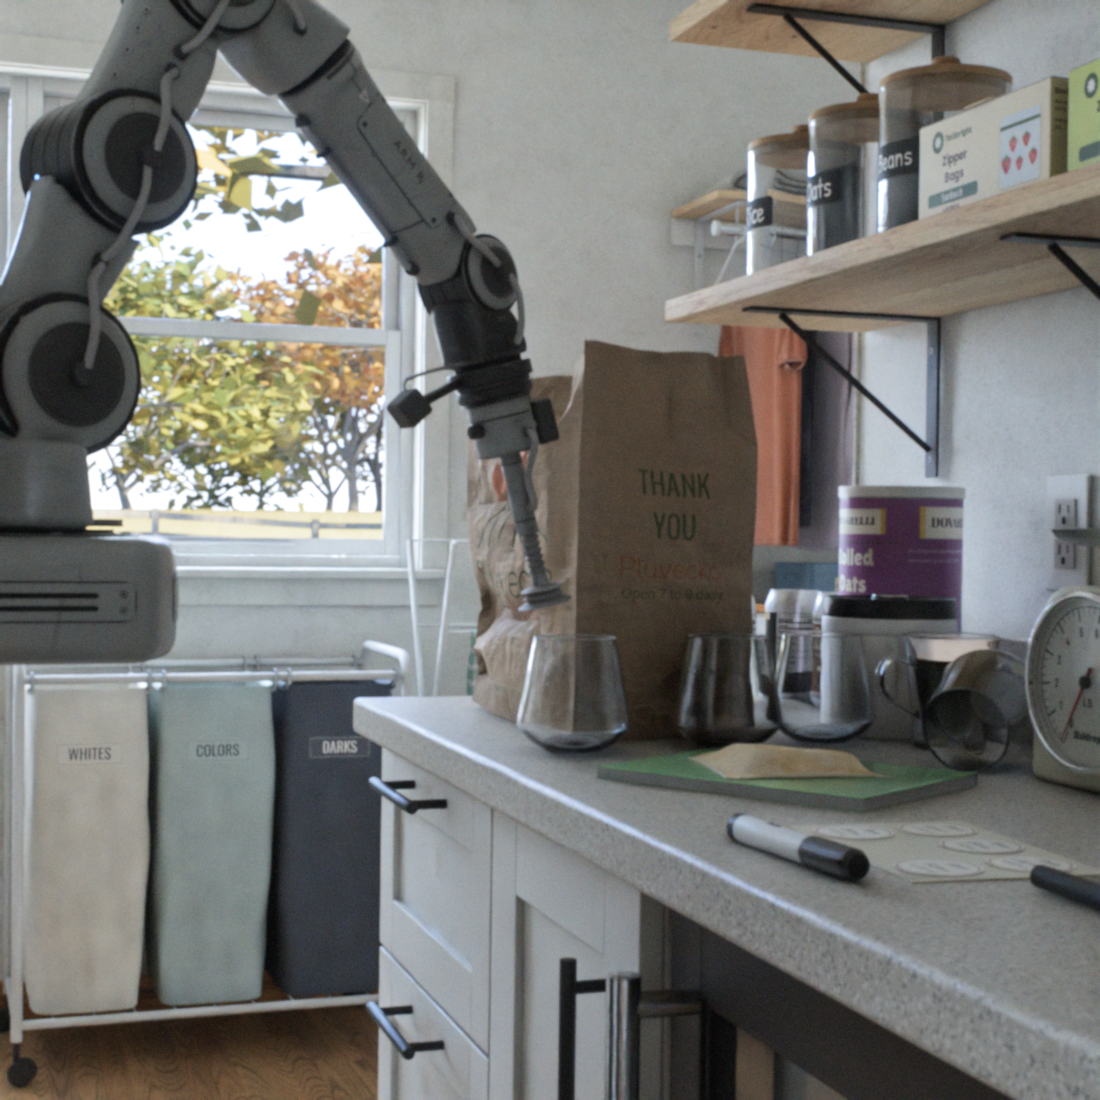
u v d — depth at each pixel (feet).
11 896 12.332
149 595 3.620
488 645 5.701
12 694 12.310
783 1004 3.268
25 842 11.548
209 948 11.670
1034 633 4.297
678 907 3.356
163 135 3.816
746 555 5.283
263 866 11.822
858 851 3.074
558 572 5.173
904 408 6.610
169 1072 11.510
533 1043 4.665
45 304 3.711
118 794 11.456
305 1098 11.029
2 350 3.647
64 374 3.688
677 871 3.361
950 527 5.744
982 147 4.723
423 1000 5.713
